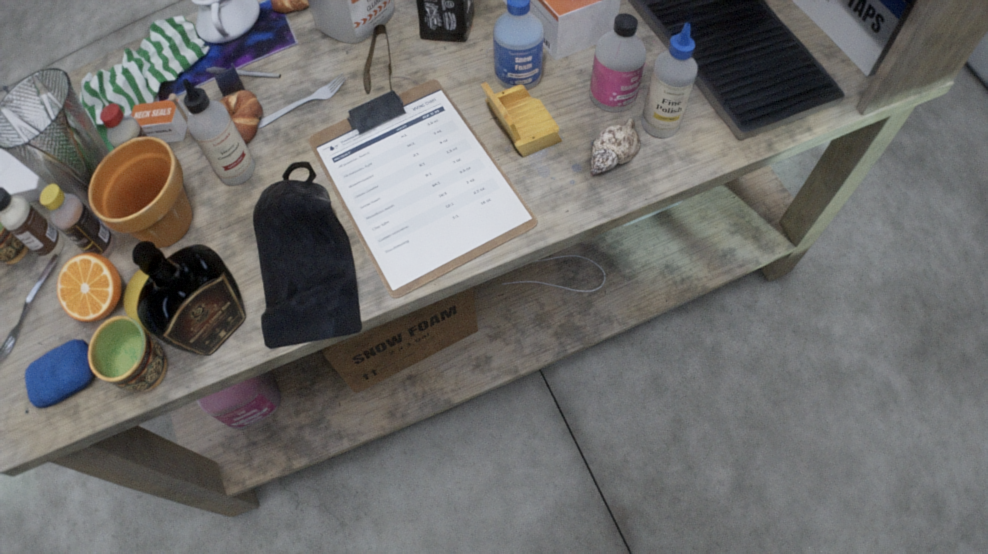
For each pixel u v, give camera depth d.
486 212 0.927
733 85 1.004
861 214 1.965
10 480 1.612
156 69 1.032
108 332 0.787
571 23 0.994
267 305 0.871
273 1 1.102
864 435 1.659
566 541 1.572
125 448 1.011
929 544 1.511
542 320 1.589
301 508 1.610
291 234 0.908
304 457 1.451
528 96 1.012
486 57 1.061
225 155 0.892
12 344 0.851
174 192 0.832
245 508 1.568
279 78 1.051
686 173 0.958
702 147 0.979
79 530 1.560
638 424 1.697
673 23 1.092
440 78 1.042
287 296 0.871
